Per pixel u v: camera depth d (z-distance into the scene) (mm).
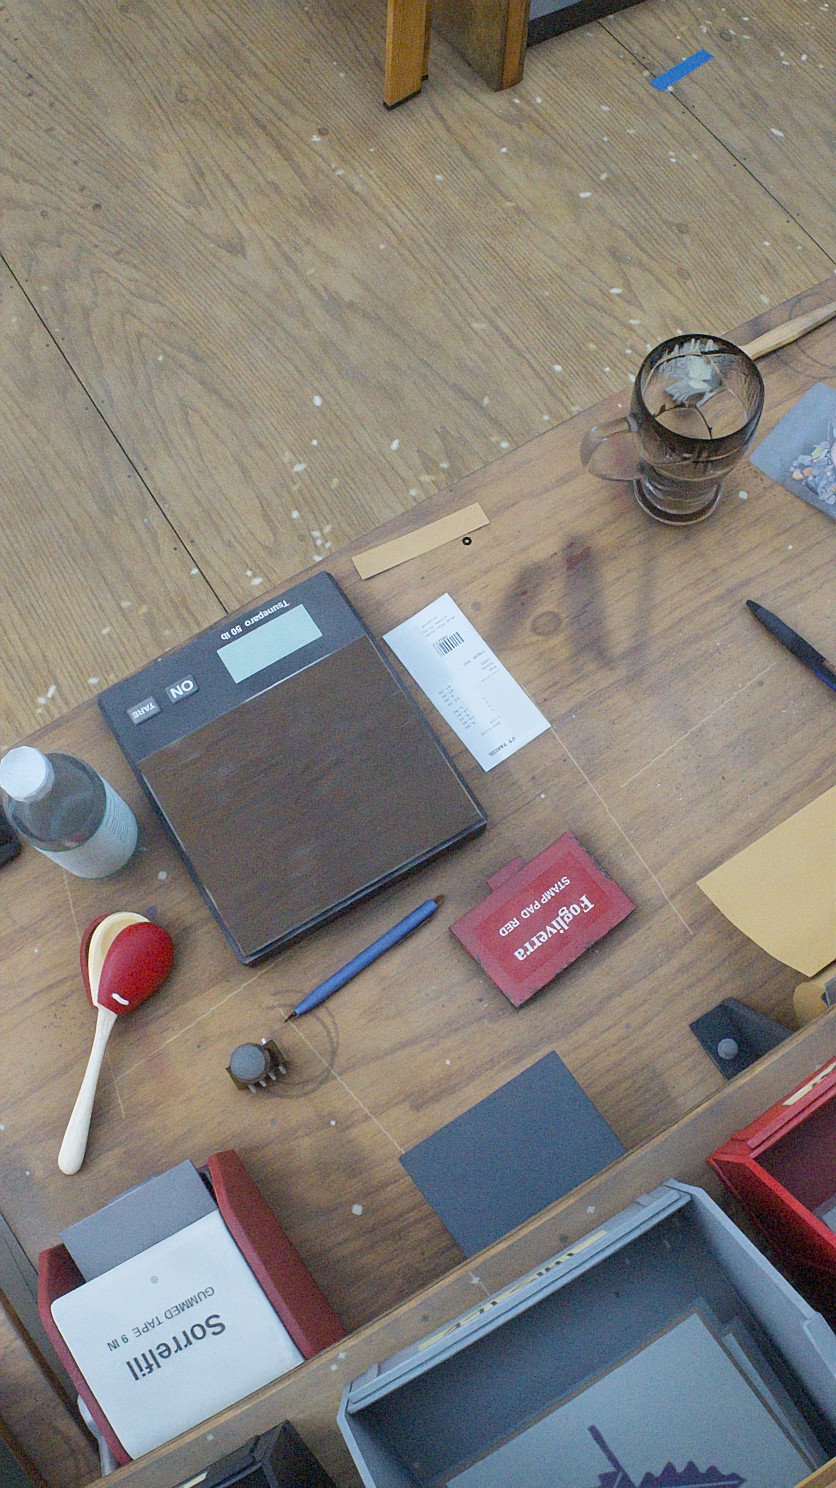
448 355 2014
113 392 1983
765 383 1032
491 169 2128
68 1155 830
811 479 998
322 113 2159
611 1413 412
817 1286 428
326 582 946
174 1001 880
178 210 2090
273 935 854
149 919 896
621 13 2256
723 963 897
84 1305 678
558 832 921
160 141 2136
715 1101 474
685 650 962
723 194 2128
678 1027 883
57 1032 871
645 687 953
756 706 951
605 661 958
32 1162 845
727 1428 410
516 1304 405
